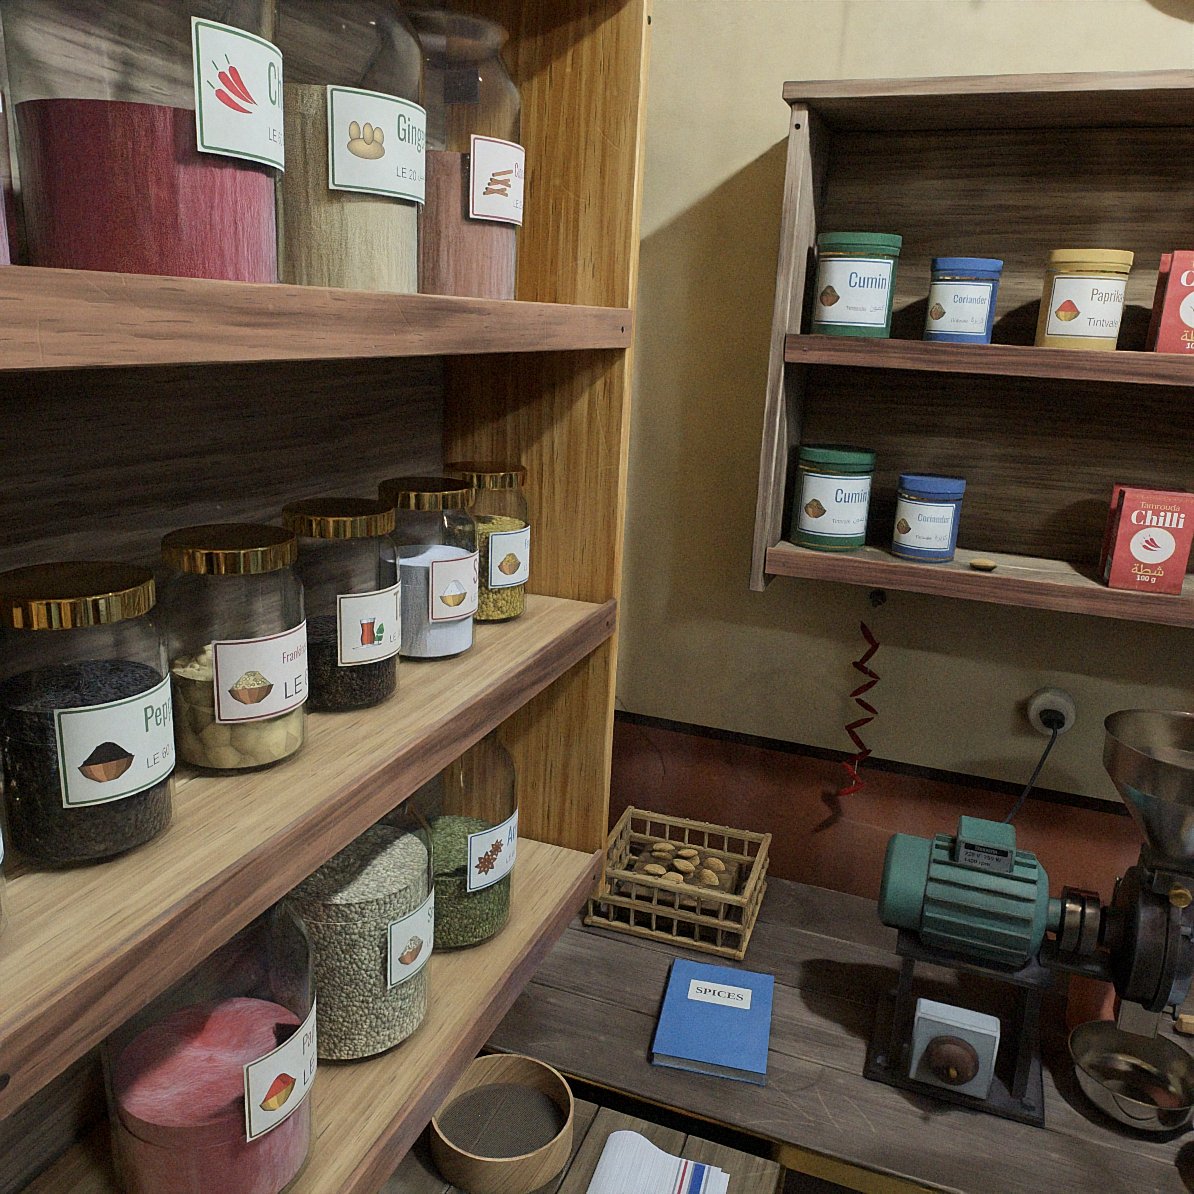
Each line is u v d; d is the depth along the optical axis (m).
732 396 1.657
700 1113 1.276
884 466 1.584
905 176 1.480
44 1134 0.715
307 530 0.733
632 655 1.828
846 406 1.584
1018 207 1.438
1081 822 1.617
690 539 1.739
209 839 0.582
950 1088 1.286
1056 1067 1.383
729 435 1.674
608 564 1.082
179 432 0.746
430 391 1.077
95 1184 0.706
